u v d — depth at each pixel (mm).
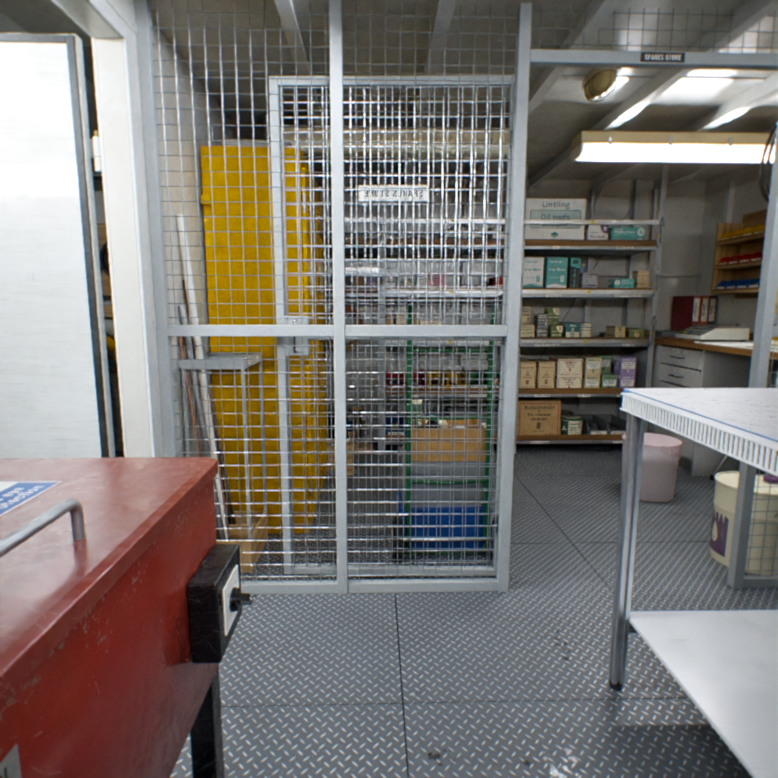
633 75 2211
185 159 2097
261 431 2368
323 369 3056
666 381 3675
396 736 1327
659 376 3764
